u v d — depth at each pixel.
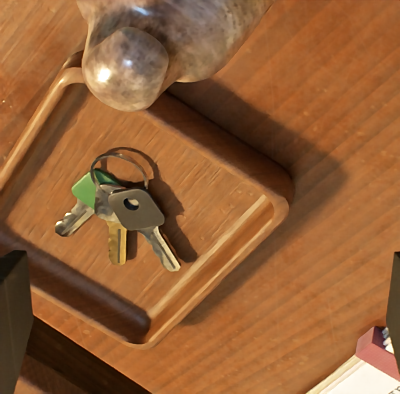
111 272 0.474
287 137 0.398
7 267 0.110
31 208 0.458
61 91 0.386
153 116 0.382
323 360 0.486
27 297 0.117
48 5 0.384
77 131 0.418
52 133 0.422
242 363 0.504
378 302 0.449
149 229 0.438
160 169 0.420
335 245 0.431
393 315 0.117
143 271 0.468
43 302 0.512
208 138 0.390
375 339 0.454
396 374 0.463
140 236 0.452
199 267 0.454
